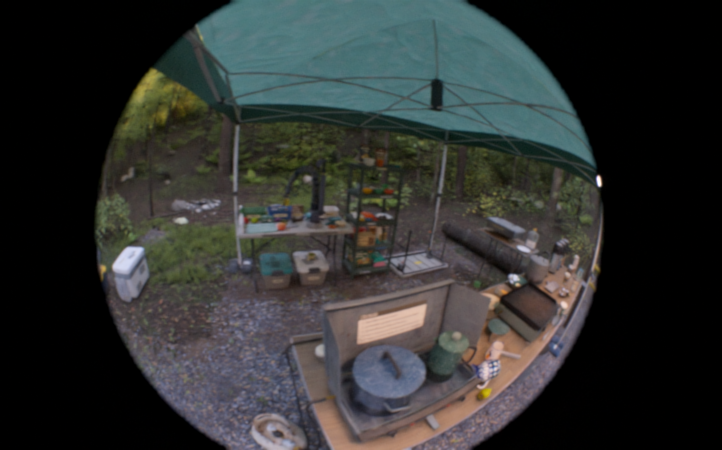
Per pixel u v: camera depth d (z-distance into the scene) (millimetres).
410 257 3752
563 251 1626
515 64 1100
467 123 2773
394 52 1768
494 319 1102
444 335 757
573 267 1627
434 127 3324
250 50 916
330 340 663
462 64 1673
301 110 2634
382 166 2777
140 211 4680
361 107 2785
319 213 2425
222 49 725
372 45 1685
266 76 1678
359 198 2689
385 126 3076
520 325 1019
